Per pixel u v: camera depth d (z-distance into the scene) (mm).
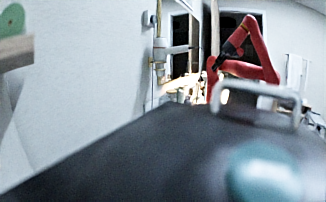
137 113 771
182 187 62
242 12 1895
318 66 1166
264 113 142
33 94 263
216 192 57
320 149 55
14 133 167
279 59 1706
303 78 1461
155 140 106
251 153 71
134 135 118
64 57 352
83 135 468
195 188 61
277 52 1698
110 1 462
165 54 719
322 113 1231
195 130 113
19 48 68
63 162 103
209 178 66
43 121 305
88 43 430
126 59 630
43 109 303
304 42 1277
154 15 665
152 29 764
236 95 4316
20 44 68
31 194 50
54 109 344
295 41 1405
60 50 331
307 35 1185
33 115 267
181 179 67
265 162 61
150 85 844
